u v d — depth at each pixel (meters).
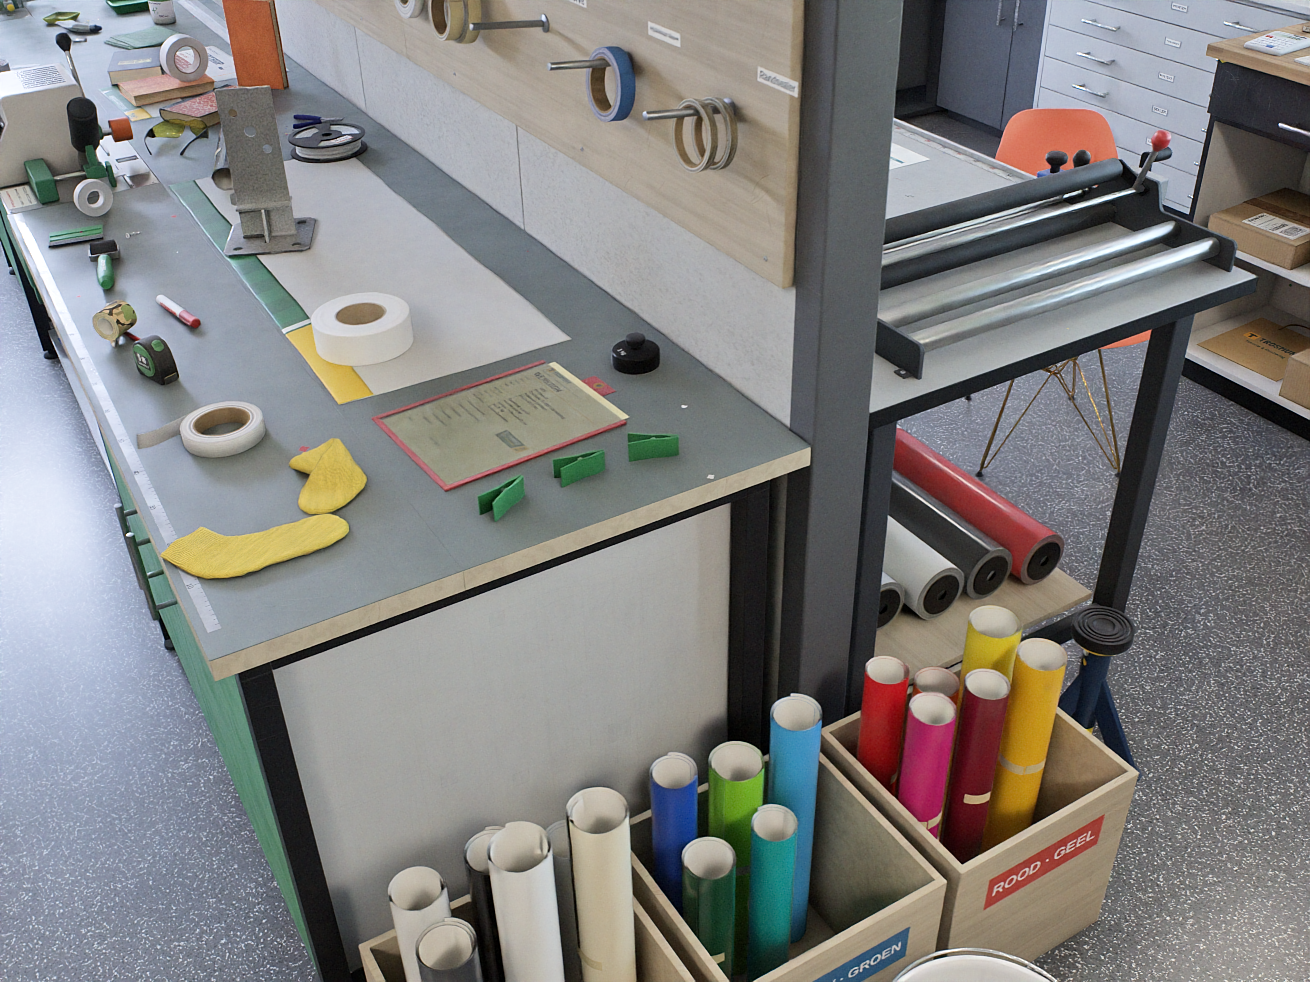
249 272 2.332
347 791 1.760
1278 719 2.558
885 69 1.550
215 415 1.881
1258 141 3.438
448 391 1.955
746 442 1.815
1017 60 5.123
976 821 2.051
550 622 1.805
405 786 1.813
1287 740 2.509
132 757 2.546
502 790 1.922
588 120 2.052
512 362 2.026
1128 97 4.361
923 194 2.519
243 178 2.389
